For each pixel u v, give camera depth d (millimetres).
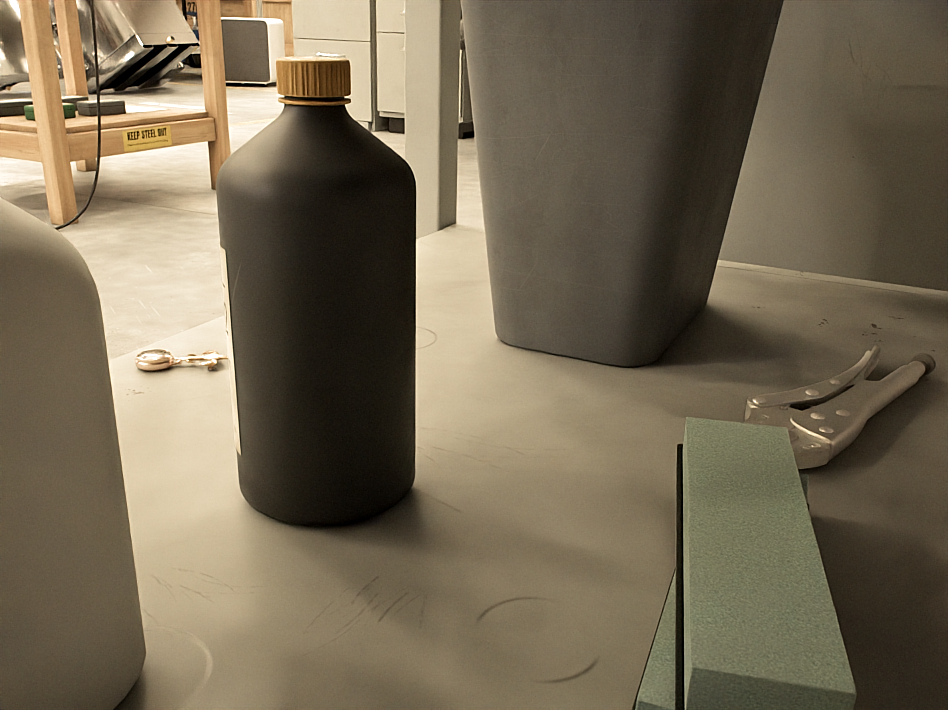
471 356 687
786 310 820
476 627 384
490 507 478
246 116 4264
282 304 408
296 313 409
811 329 771
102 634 314
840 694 282
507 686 351
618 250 632
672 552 442
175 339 705
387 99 3737
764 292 872
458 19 1042
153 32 4960
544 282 670
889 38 964
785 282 908
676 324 710
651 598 406
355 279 409
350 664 360
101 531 306
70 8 2592
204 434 550
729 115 665
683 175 605
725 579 336
